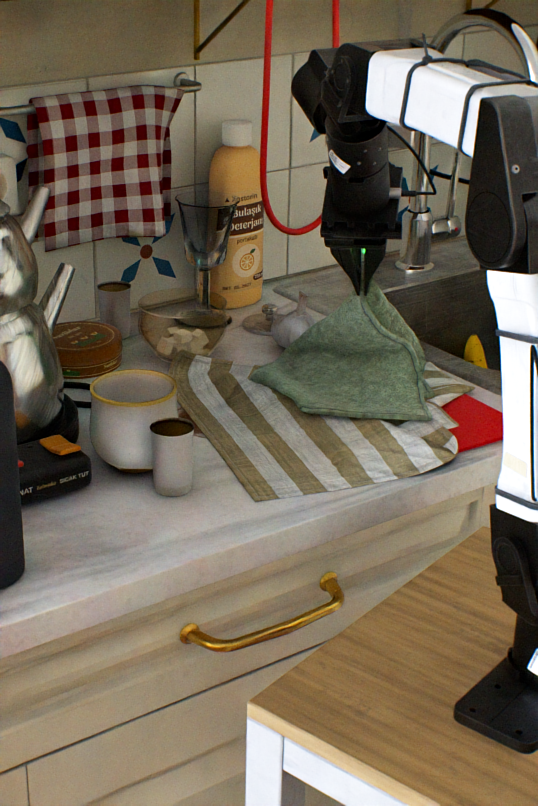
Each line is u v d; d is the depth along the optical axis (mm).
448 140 998
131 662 1129
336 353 1391
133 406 1161
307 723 981
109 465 1230
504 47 1822
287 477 1198
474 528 1326
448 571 1182
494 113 902
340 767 955
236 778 1256
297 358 1414
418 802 909
